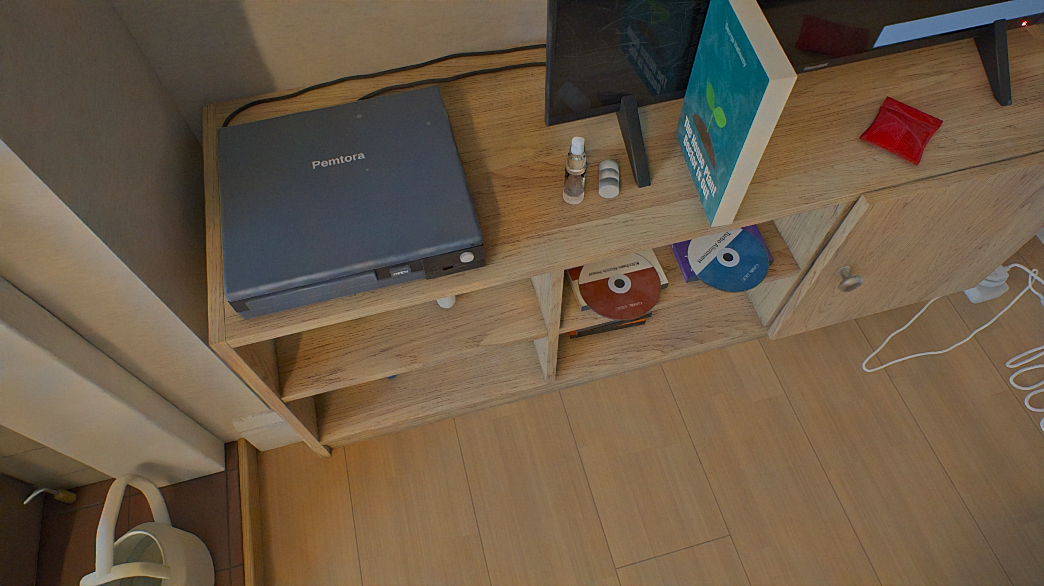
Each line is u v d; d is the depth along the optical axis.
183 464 0.995
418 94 0.831
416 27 0.926
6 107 0.525
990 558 1.021
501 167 0.849
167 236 0.787
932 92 0.906
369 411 1.075
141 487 0.959
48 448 0.917
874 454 1.105
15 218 0.576
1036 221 1.002
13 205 0.564
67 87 0.631
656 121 0.886
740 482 1.085
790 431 1.127
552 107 0.794
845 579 1.009
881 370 1.181
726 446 1.116
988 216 0.938
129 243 0.683
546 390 1.154
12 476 0.960
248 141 0.795
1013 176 0.851
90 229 0.611
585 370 1.106
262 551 1.037
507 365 1.112
